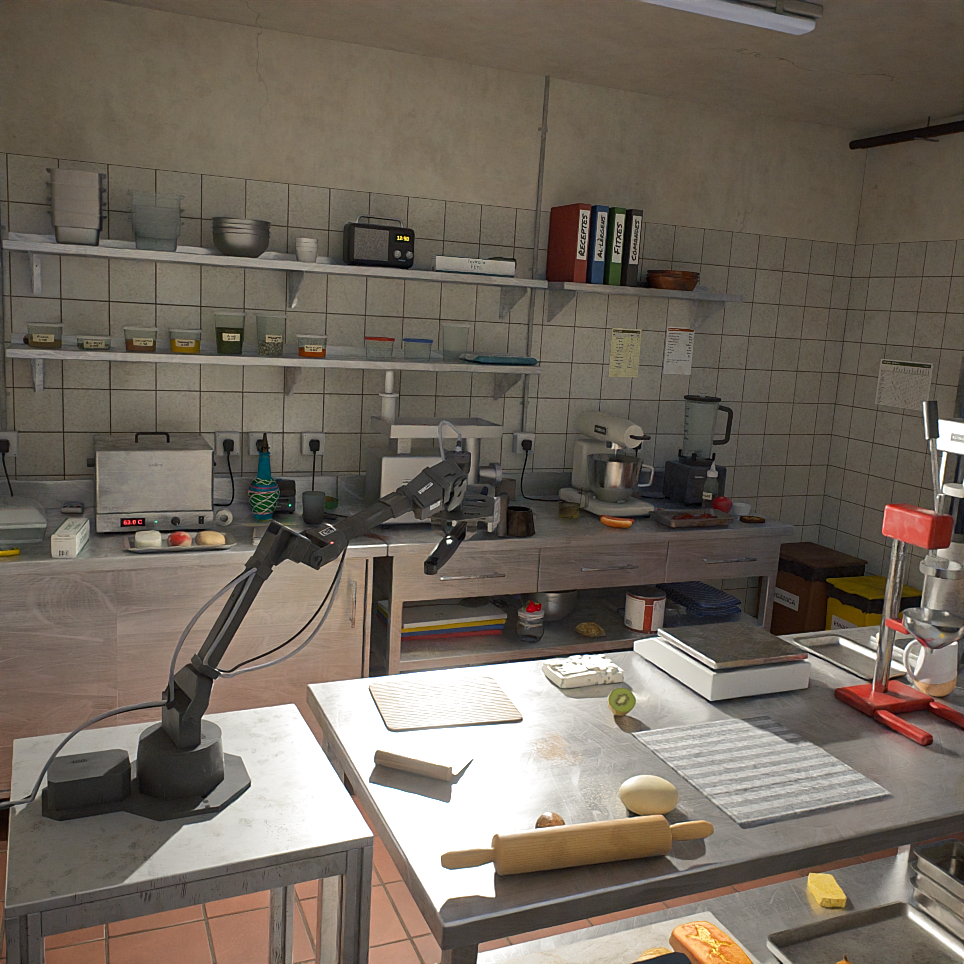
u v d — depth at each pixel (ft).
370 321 11.868
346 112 11.278
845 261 14.657
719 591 13.283
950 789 5.365
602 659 6.771
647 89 12.539
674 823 4.825
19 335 10.326
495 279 11.430
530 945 7.272
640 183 13.006
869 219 14.410
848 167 14.349
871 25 9.367
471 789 5.043
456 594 10.579
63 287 10.431
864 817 4.999
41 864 4.089
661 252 13.337
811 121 13.877
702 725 5.984
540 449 13.158
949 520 6.073
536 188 12.415
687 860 4.501
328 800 4.753
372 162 11.509
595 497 12.477
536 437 13.098
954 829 5.123
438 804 4.871
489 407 12.733
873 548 14.430
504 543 10.588
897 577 6.385
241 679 9.930
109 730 5.359
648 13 9.412
